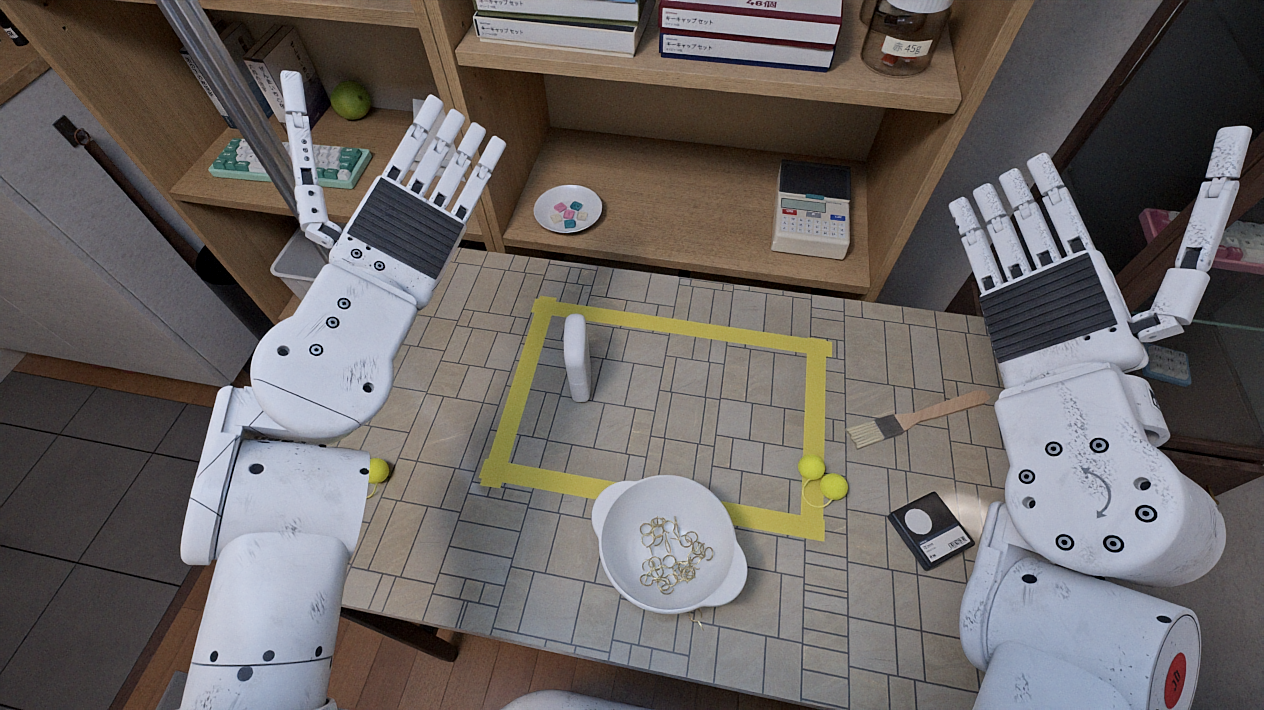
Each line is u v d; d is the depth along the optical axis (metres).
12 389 1.739
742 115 0.996
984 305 0.444
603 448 0.711
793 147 1.027
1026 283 0.425
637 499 0.632
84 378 1.756
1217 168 0.354
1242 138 0.346
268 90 1.011
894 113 0.883
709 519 0.624
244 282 1.204
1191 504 0.310
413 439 0.722
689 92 0.981
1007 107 0.906
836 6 0.615
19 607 1.400
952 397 0.741
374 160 1.045
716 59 0.660
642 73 0.664
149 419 1.675
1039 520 0.337
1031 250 0.437
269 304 1.283
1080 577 0.347
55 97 1.071
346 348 0.384
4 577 1.440
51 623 1.380
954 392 0.745
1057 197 0.431
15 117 1.017
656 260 0.909
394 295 0.410
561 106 1.051
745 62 0.657
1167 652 0.303
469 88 0.743
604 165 1.027
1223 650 1.015
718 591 0.556
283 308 1.327
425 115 0.494
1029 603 0.344
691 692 1.280
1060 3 0.781
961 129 0.639
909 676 0.572
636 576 0.614
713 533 0.620
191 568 1.447
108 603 1.402
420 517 0.668
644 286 0.850
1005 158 0.975
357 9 0.668
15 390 1.737
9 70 1.007
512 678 1.300
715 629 0.598
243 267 1.196
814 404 0.739
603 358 0.783
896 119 0.867
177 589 1.417
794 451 0.704
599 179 1.007
